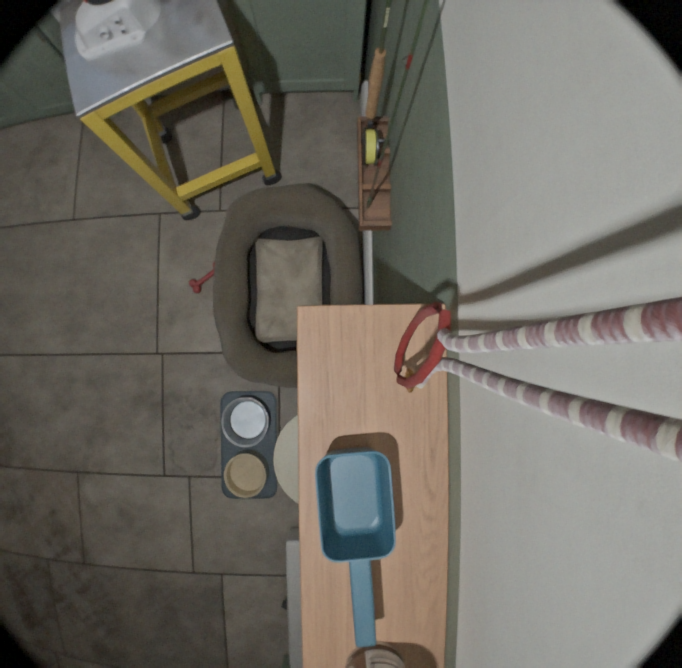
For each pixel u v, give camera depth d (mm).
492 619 298
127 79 752
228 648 1415
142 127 1486
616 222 162
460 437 397
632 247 153
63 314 1458
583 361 192
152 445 1442
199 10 758
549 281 224
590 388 186
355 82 1341
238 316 1324
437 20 426
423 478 433
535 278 241
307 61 1239
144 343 1456
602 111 164
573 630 185
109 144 884
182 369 1453
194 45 755
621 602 151
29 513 1429
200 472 1440
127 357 1454
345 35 1124
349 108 1492
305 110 1491
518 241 263
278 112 1490
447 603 431
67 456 1439
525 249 253
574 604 188
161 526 1432
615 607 154
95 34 710
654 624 126
